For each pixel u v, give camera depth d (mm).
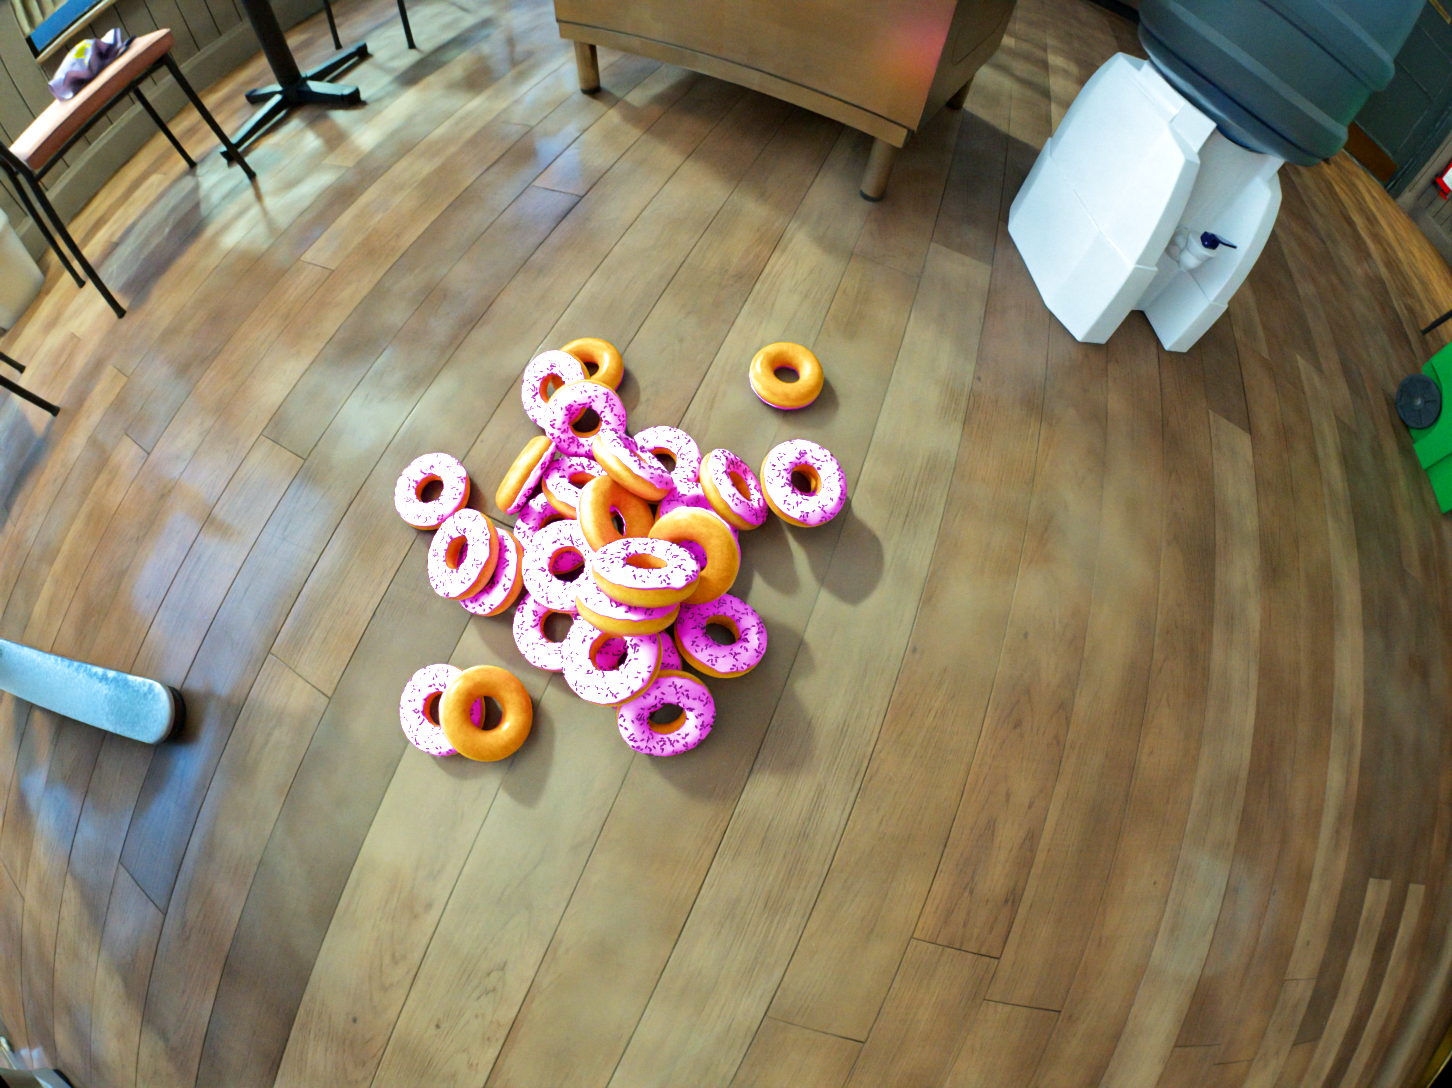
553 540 601
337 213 920
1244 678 628
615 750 583
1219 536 720
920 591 669
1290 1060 349
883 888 531
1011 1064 434
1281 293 1019
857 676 626
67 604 576
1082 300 805
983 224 962
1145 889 517
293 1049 389
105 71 523
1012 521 712
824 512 620
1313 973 418
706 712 555
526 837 538
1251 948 461
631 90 1101
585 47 978
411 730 544
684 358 789
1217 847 531
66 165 913
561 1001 466
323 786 536
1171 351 871
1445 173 1304
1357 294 1118
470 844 530
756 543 685
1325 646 648
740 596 658
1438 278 1486
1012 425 774
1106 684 627
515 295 828
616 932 503
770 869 539
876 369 798
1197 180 608
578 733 588
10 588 566
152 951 398
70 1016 283
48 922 353
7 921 310
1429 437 808
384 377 761
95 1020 304
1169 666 636
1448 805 490
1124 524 720
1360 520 756
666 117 1050
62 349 788
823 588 667
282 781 531
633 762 579
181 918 432
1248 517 738
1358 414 880
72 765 479
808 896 527
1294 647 647
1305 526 739
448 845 527
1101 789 573
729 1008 473
